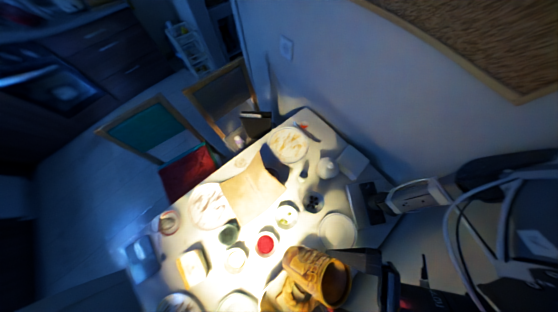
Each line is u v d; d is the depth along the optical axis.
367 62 0.403
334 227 0.540
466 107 0.273
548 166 0.135
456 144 0.336
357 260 0.171
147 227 0.528
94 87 1.290
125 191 1.299
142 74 1.573
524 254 0.102
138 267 0.470
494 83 0.207
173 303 0.434
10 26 0.846
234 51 1.838
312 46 0.516
